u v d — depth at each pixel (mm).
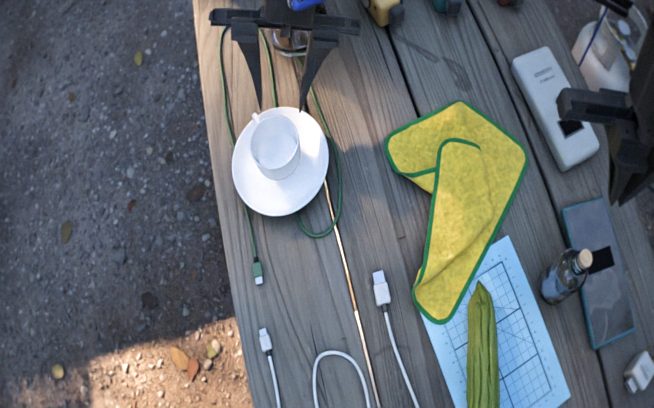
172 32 1691
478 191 505
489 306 451
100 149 1558
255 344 495
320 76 595
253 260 525
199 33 641
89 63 1706
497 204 517
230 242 534
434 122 556
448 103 567
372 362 479
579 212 494
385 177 543
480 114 555
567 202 511
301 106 514
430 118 559
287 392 476
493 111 558
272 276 517
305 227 532
